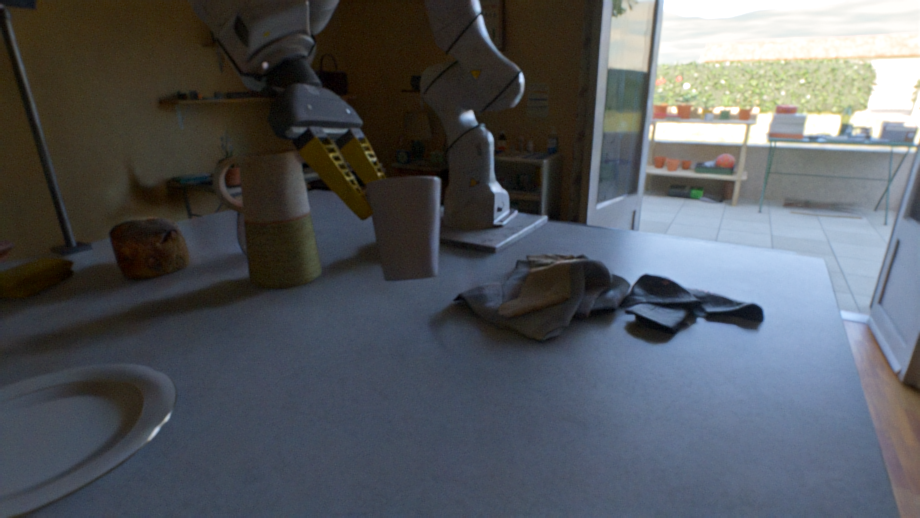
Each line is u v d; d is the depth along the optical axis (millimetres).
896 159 4734
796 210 4922
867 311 2741
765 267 977
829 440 503
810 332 721
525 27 3065
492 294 813
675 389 590
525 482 454
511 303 781
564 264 820
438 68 1127
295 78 507
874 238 4018
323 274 962
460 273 961
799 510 421
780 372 622
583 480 455
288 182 860
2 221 2203
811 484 448
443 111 1138
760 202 4881
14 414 541
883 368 2194
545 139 3217
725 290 870
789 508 423
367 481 457
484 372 628
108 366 612
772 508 424
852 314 2695
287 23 471
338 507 429
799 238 4036
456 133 1139
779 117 4880
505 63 1067
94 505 433
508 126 3318
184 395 587
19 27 2149
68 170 2388
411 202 489
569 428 525
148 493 445
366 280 931
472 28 1011
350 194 498
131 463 481
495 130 3374
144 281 936
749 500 432
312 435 518
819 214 4765
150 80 2647
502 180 3124
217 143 3039
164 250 947
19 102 2189
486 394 584
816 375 615
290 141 3523
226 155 2622
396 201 487
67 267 929
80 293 884
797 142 4508
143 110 2640
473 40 1024
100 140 2487
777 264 993
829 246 3833
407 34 3489
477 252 1081
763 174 5316
